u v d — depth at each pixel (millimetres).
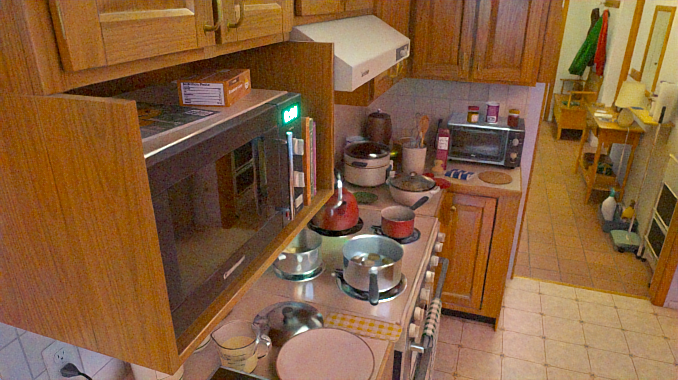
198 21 796
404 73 2561
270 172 949
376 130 2915
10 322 789
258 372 1229
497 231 2502
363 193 2279
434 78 2607
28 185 639
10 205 668
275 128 944
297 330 1346
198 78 908
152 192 619
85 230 635
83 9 576
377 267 1497
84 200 613
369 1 1744
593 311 2923
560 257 3519
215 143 745
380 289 1534
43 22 549
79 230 639
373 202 2219
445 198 2527
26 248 694
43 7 547
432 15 2470
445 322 2823
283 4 1086
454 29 2460
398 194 2163
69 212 632
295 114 1026
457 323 2815
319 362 1252
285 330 1344
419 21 2498
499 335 2717
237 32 917
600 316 2878
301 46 1172
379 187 2388
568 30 6678
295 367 1234
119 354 719
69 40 563
